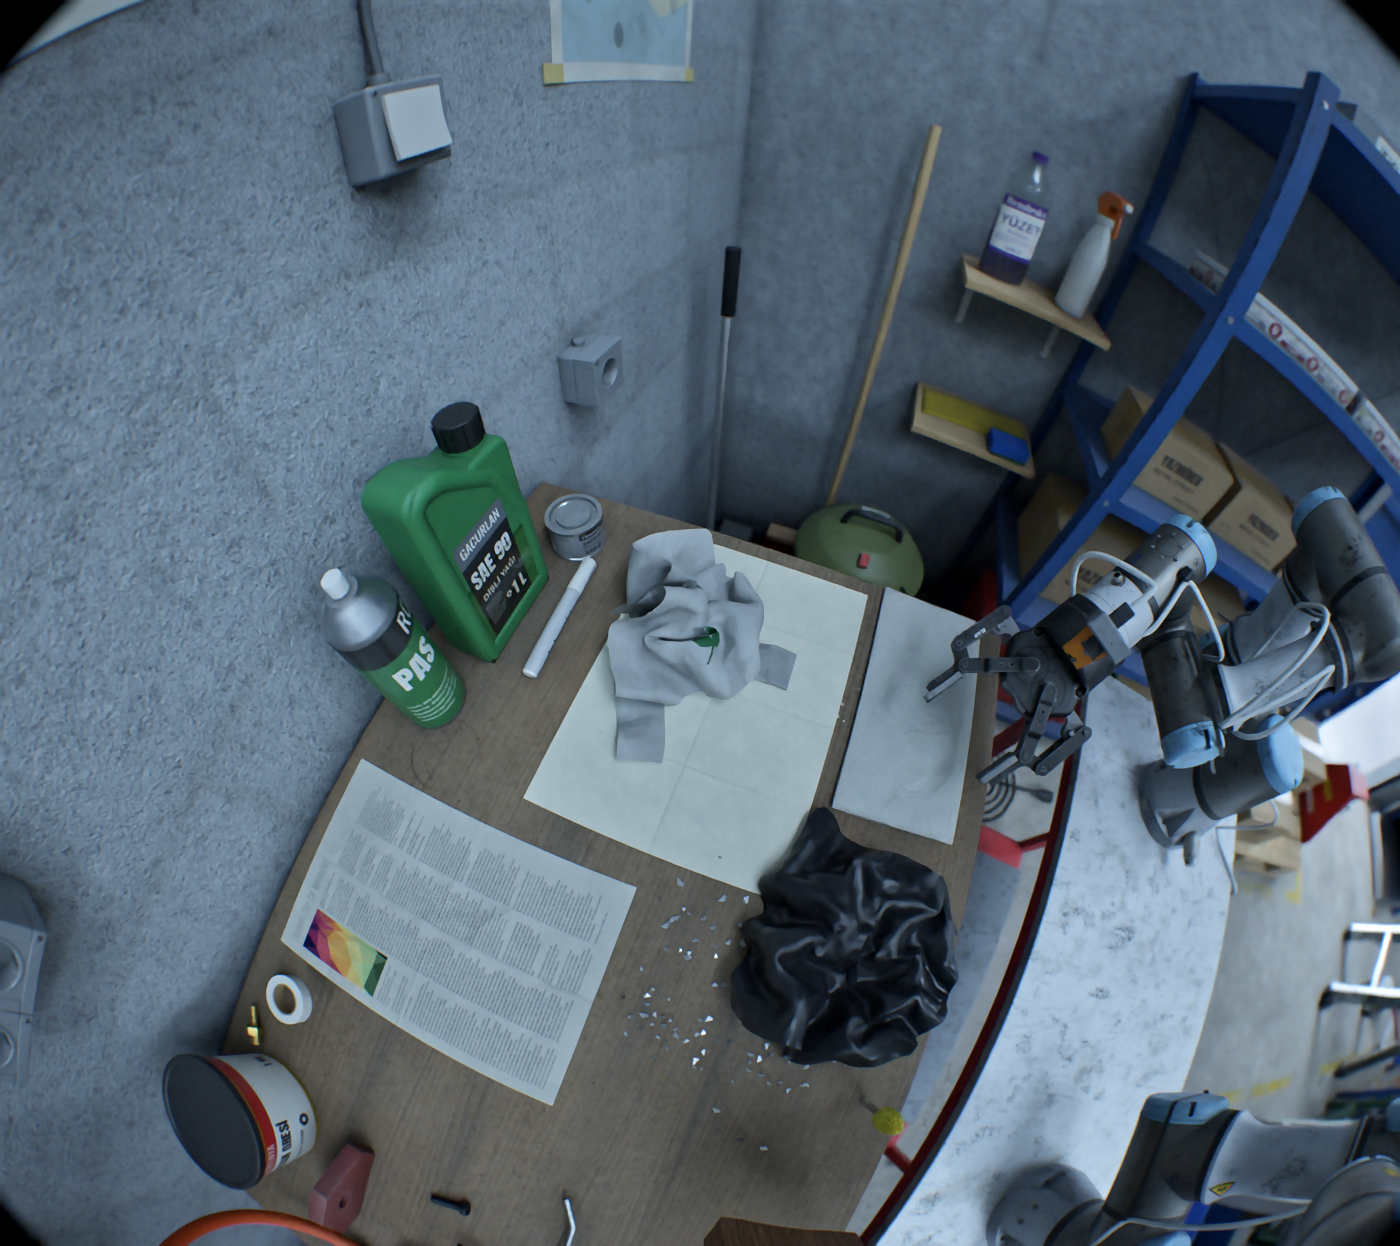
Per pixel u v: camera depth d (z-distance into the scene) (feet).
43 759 0.392
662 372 2.868
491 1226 0.681
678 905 1.257
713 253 2.783
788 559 1.879
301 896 1.133
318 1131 0.737
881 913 1.176
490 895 1.226
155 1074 0.502
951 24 1.211
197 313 0.514
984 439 3.143
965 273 2.269
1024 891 3.733
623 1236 0.717
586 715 1.523
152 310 0.416
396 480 1.008
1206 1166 0.347
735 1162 0.873
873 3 1.250
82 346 0.309
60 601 0.419
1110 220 1.608
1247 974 2.901
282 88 0.343
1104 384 2.773
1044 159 1.555
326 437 0.989
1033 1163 0.881
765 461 4.787
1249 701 0.819
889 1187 2.359
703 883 1.292
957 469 4.011
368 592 1.025
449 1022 1.022
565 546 1.756
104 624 0.533
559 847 1.317
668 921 1.233
